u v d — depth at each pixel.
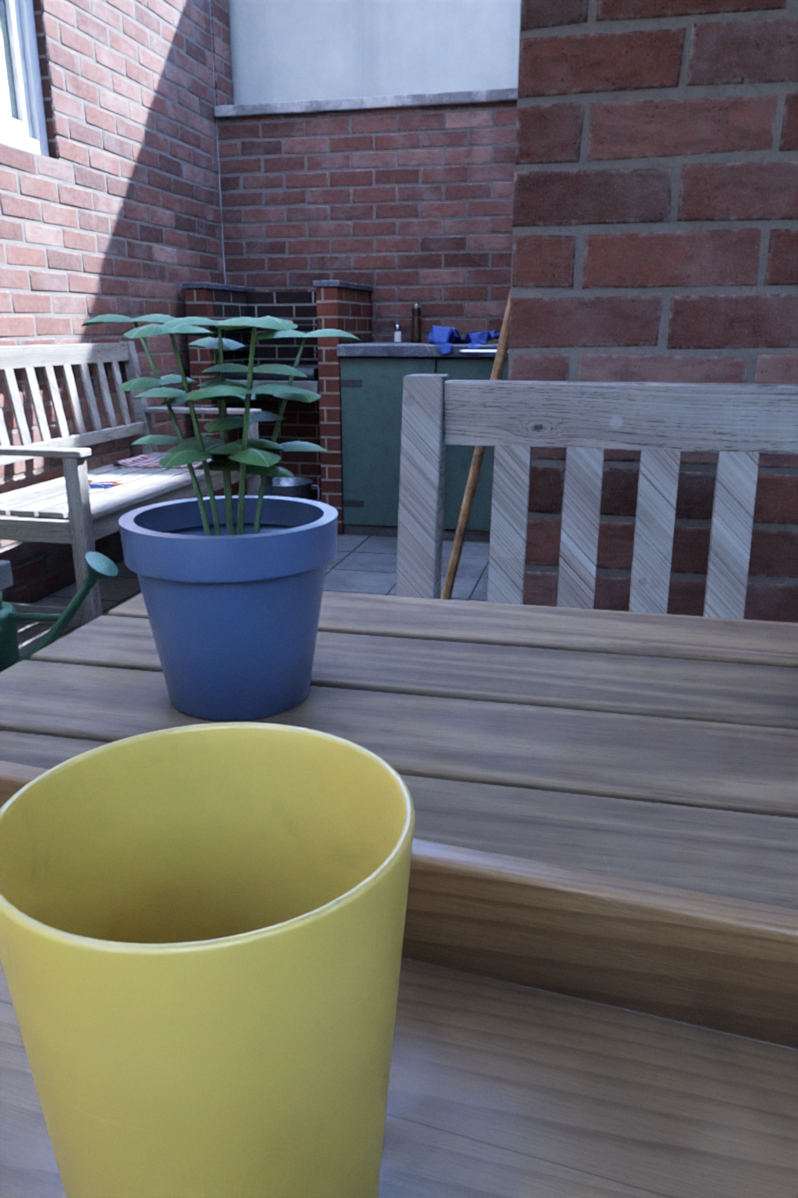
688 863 0.330
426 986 0.256
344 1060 0.144
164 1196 0.140
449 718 0.453
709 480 1.190
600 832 0.351
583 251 1.145
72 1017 0.129
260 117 4.259
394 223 4.262
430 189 4.179
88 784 0.178
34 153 2.999
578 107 1.097
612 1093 0.220
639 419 0.932
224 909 0.199
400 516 0.998
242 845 0.196
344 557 3.760
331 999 0.136
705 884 0.318
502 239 4.172
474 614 0.617
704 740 0.429
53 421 3.196
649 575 0.957
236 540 0.405
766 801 0.373
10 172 2.886
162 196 3.851
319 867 0.192
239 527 0.440
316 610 0.459
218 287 4.084
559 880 0.245
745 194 1.082
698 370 1.153
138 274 3.701
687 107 1.071
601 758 0.411
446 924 0.259
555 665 0.524
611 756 0.413
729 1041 0.236
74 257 3.255
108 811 0.182
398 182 4.204
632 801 0.374
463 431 0.980
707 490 1.194
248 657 0.435
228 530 0.458
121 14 3.455
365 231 4.301
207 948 0.122
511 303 1.182
